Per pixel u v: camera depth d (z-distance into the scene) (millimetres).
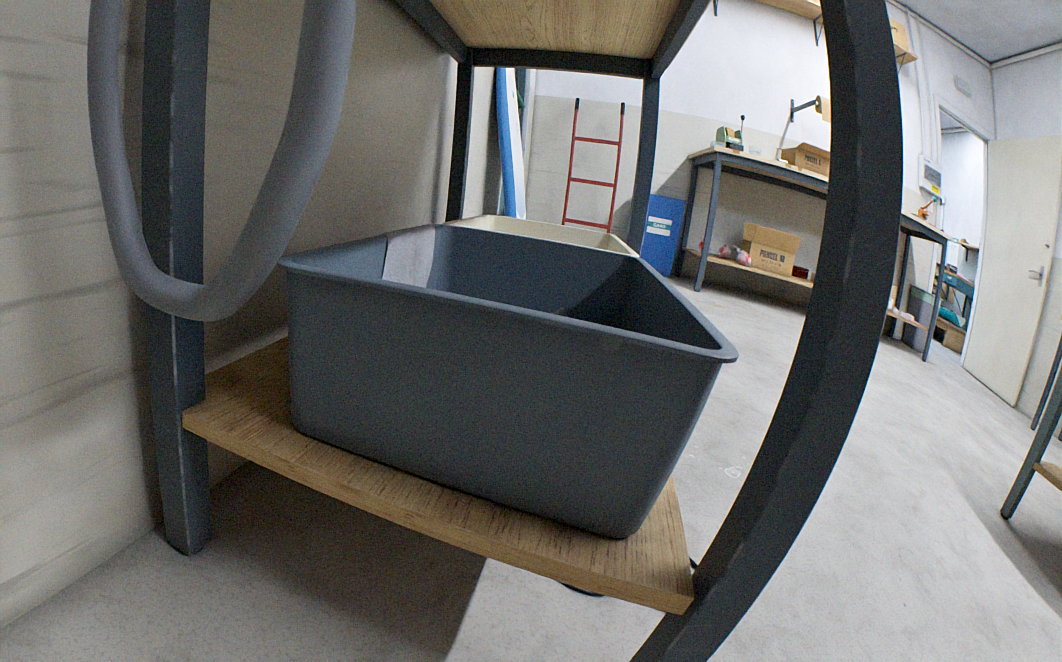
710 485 566
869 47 74
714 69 2183
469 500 309
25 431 358
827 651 194
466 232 714
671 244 2507
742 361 1111
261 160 552
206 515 486
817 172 1554
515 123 1788
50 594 400
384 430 339
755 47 1915
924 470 344
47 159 326
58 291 363
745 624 303
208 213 497
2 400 335
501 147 1632
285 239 188
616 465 243
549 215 3213
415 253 617
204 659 358
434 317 291
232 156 507
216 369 513
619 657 325
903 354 1186
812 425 140
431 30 827
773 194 2146
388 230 948
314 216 686
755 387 919
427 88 995
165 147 345
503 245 684
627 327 521
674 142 2526
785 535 151
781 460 156
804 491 143
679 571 216
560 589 427
